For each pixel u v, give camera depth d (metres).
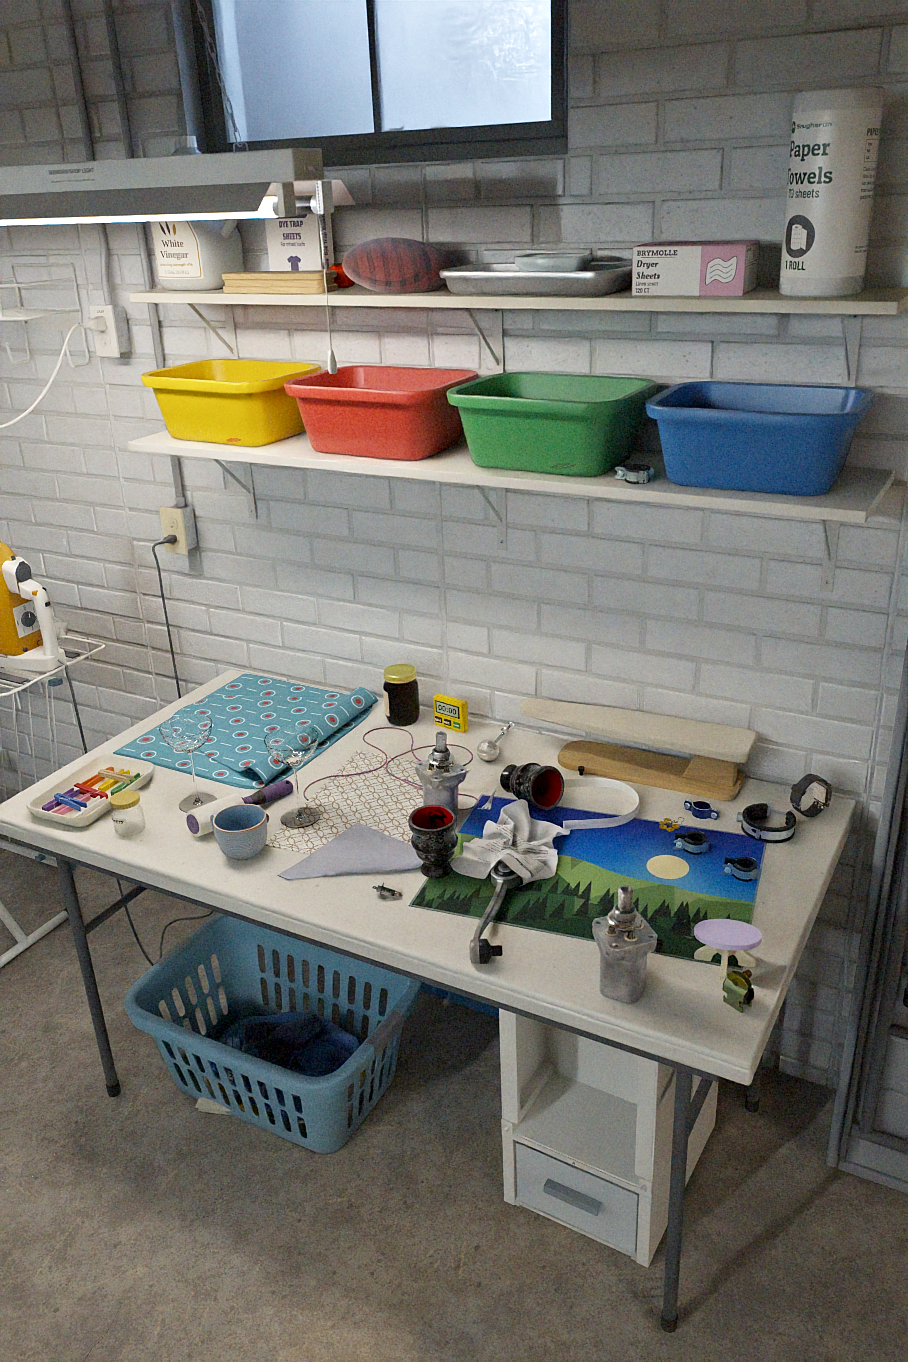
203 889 1.919
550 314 2.029
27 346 2.698
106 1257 2.087
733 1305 1.948
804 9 1.655
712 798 2.103
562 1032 2.144
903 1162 2.133
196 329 2.439
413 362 2.207
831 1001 2.303
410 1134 2.326
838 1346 1.872
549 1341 1.901
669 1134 1.965
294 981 2.788
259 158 1.502
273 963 2.856
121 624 2.935
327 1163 2.266
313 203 1.566
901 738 1.925
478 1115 2.365
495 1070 2.482
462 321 2.121
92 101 2.348
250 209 1.446
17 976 2.851
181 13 2.196
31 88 2.407
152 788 2.229
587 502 2.139
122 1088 2.479
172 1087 2.476
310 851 1.990
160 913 3.074
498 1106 2.386
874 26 1.624
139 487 2.709
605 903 1.814
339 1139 2.270
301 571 2.559
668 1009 1.582
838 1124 2.167
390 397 1.952
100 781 2.256
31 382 2.759
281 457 2.117
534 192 1.958
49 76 2.373
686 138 1.802
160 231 2.180
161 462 2.642
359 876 1.916
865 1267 2.004
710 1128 2.267
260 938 2.599
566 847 1.969
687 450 1.749
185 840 2.046
